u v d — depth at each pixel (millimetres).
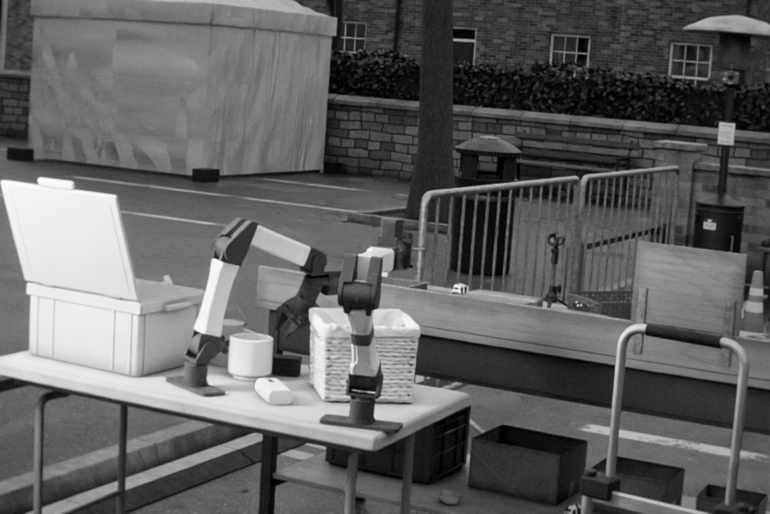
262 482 4698
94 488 5142
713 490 4526
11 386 4963
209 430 5832
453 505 4487
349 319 3362
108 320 3832
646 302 4042
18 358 3919
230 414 3563
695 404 4039
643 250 4033
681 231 12019
